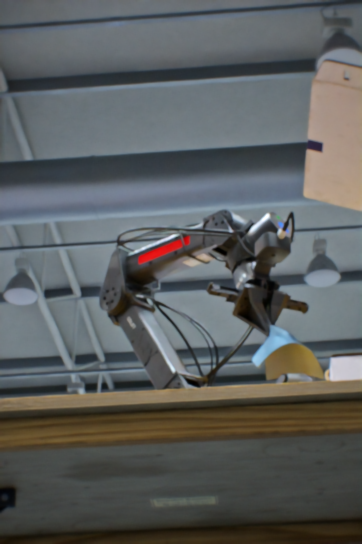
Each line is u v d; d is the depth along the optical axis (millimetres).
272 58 13805
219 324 20942
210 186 13243
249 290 1668
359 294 19953
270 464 1638
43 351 21844
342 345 21736
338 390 1382
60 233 17622
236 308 1690
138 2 12807
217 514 1884
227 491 1760
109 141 15340
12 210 13439
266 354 1568
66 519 1884
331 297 20030
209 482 1712
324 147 1802
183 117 14881
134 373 23021
